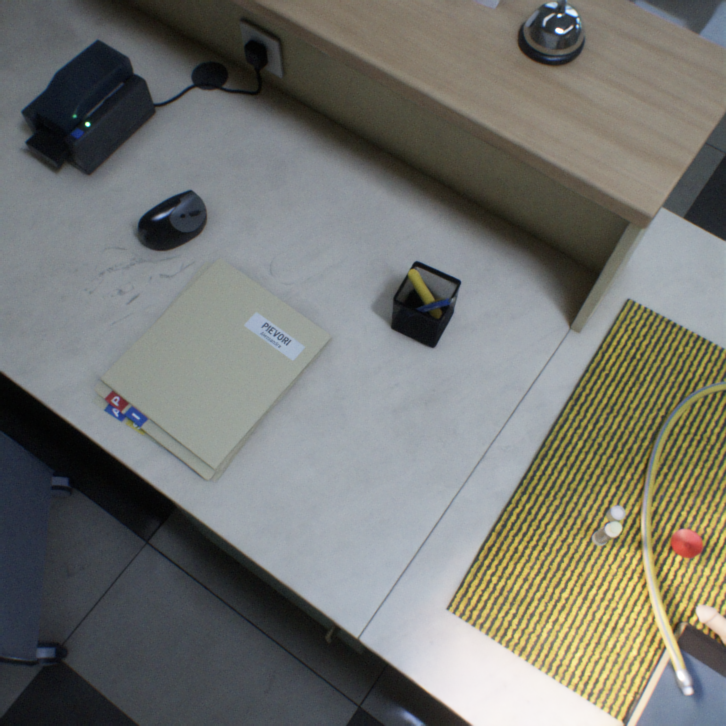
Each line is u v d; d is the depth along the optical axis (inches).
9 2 60.59
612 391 48.05
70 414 47.37
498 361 48.96
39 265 51.42
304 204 53.46
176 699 67.92
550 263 51.77
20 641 62.96
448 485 45.82
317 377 48.44
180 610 70.83
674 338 49.50
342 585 43.53
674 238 52.61
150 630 70.14
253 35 53.33
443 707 67.83
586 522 44.86
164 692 68.13
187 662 69.11
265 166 54.68
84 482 75.40
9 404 78.48
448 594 43.39
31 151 55.03
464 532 44.74
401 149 54.01
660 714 39.26
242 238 52.35
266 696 68.06
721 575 43.74
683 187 89.45
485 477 46.02
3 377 79.63
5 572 61.01
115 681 68.45
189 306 49.52
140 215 53.01
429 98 40.44
